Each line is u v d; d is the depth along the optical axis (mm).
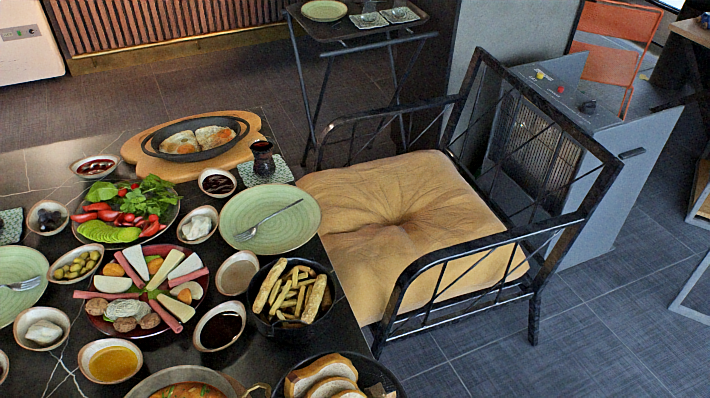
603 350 1781
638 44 3577
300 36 3583
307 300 938
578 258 1961
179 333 951
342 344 939
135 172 1294
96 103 2900
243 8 3284
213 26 3276
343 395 753
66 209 1147
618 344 1800
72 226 1113
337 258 1436
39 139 2638
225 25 3304
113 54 3140
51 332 917
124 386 872
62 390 865
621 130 1524
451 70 1929
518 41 1980
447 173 1697
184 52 3315
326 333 956
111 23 3032
